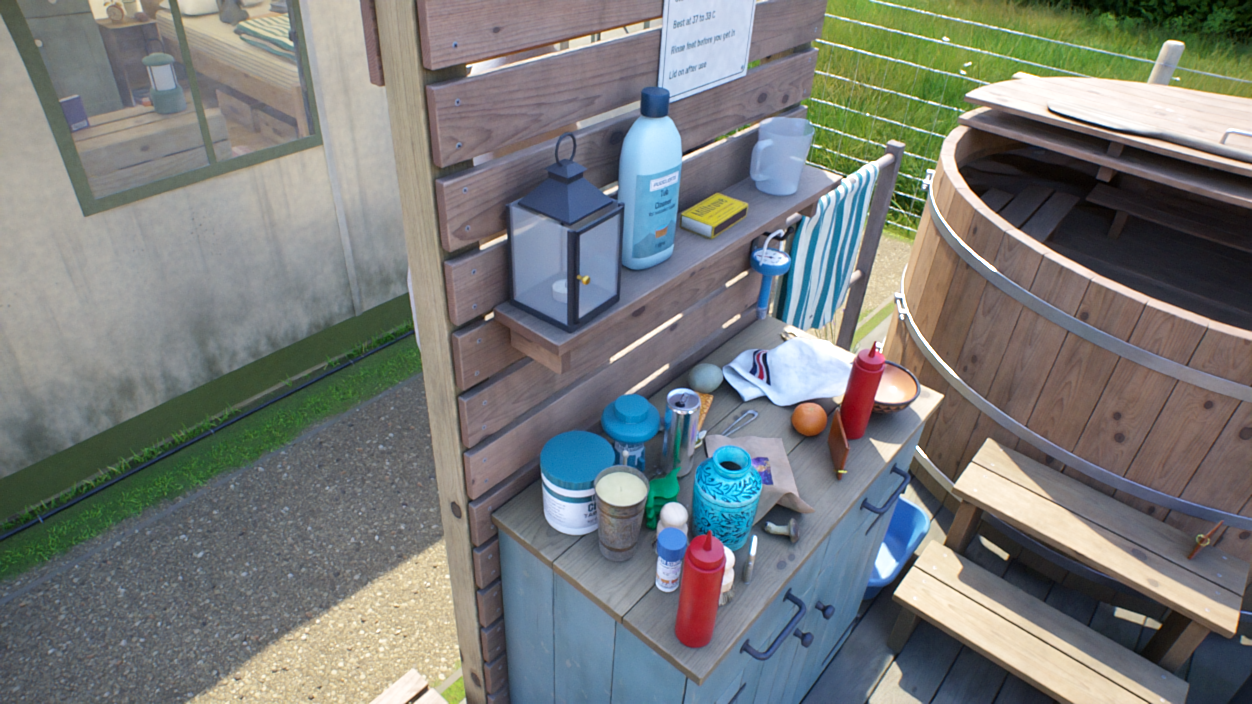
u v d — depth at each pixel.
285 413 2.770
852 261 2.230
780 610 1.320
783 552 1.244
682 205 1.345
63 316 2.205
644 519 1.284
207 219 2.429
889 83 5.126
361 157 2.759
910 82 5.433
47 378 2.241
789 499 1.286
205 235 2.445
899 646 2.092
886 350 2.855
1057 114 2.571
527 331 1.042
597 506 1.160
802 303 2.070
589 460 1.212
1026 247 2.014
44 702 1.878
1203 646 2.162
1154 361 1.834
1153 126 2.538
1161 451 1.921
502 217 1.018
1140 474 1.977
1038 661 1.865
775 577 1.204
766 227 1.336
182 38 2.146
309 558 2.271
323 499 2.456
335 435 2.693
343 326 3.002
